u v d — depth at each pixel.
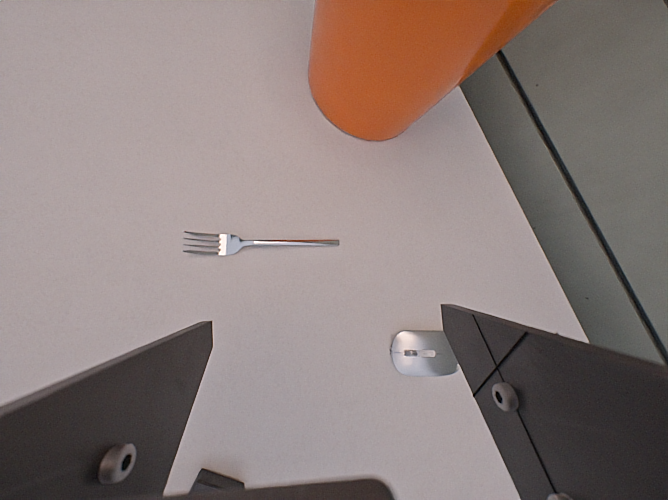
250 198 0.328
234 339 0.290
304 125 0.373
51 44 0.295
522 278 0.440
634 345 0.458
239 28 0.373
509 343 0.064
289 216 0.338
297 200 0.346
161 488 0.066
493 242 0.437
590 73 0.376
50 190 0.267
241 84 0.356
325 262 0.340
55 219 0.263
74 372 0.244
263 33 0.384
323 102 0.362
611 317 0.471
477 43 0.229
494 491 0.346
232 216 0.317
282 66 0.382
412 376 0.344
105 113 0.297
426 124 0.446
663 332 0.418
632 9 0.324
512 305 0.421
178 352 0.076
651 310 0.420
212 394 0.273
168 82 0.327
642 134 0.356
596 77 0.372
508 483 0.355
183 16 0.351
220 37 0.361
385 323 0.348
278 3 0.404
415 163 0.421
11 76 0.277
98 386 0.050
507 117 0.490
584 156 0.417
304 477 0.283
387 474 0.310
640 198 0.381
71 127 0.284
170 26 0.343
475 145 0.472
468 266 0.410
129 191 0.289
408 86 0.280
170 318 0.276
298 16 0.410
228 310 0.294
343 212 0.363
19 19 0.291
